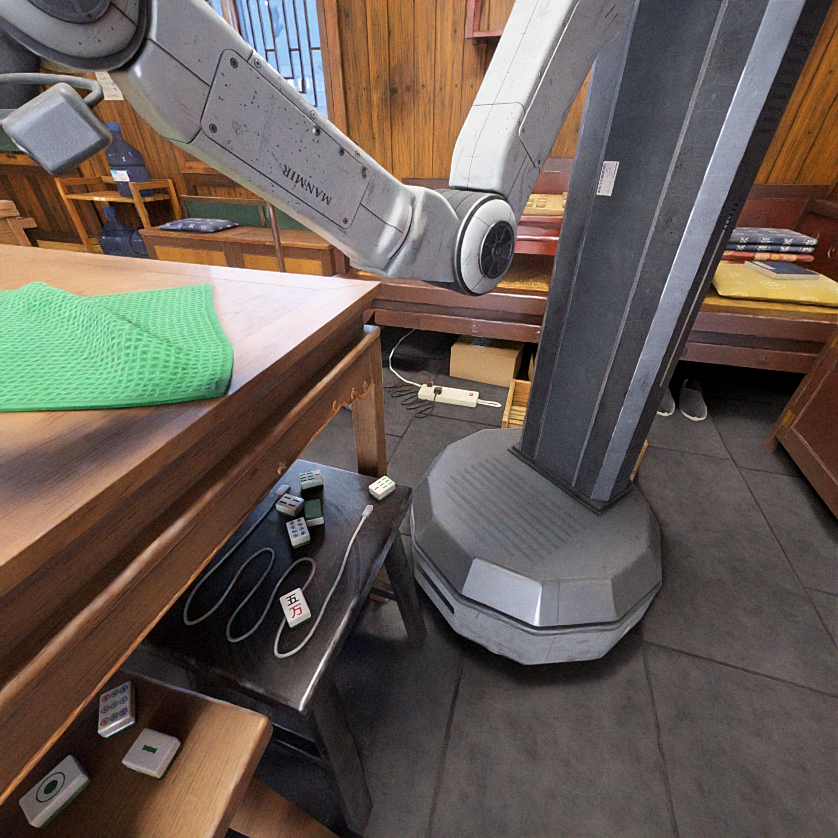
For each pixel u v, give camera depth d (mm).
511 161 404
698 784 712
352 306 509
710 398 1772
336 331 501
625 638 914
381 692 822
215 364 357
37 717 228
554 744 754
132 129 2656
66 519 218
